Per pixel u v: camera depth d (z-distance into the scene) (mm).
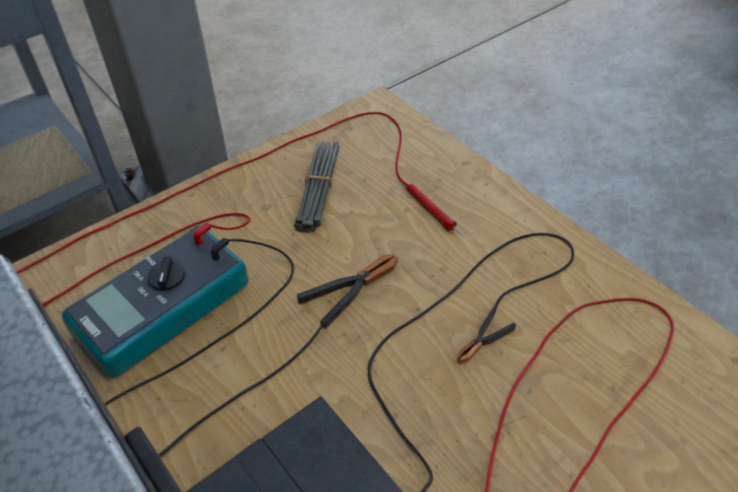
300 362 672
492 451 605
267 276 747
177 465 598
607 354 682
